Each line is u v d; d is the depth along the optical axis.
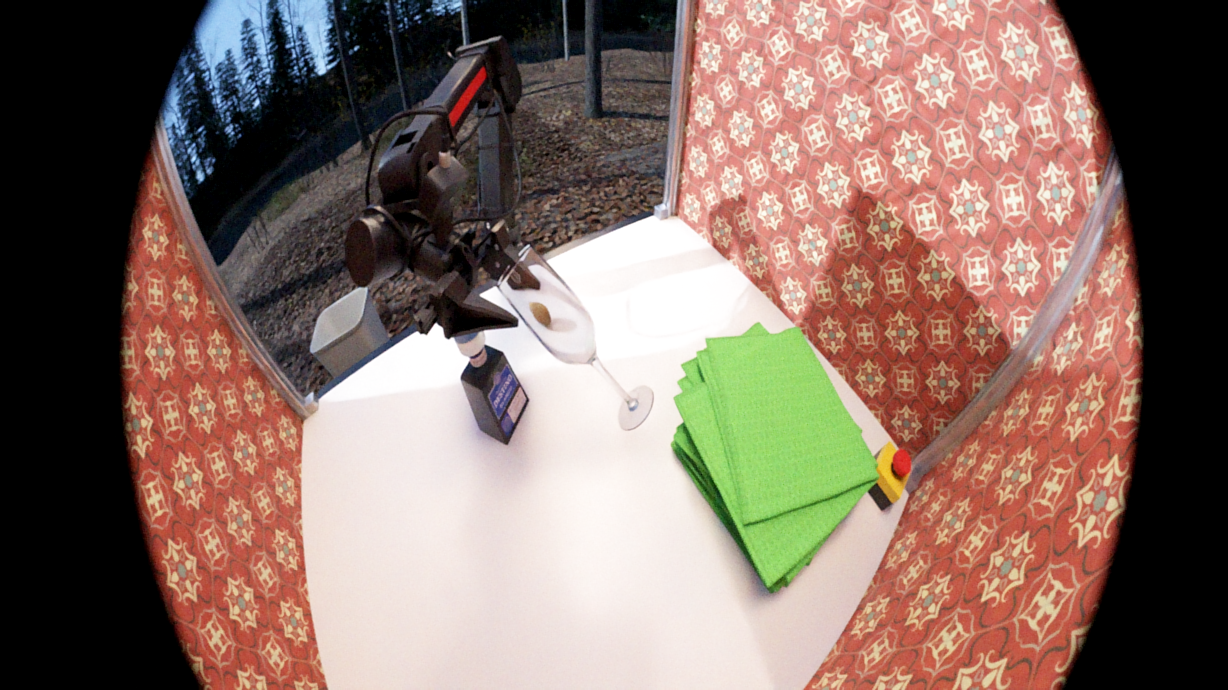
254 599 0.126
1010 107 0.112
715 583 0.361
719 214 0.709
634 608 0.343
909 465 0.359
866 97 0.312
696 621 0.333
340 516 0.348
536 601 0.340
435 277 0.292
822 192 0.459
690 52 0.552
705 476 0.411
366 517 0.360
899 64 0.239
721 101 0.559
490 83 0.364
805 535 0.310
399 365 0.534
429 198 0.238
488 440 0.465
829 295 0.526
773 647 0.304
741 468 0.361
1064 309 0.104
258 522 0.199
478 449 0.455
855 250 0.443
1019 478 0.128
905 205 0.330
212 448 0.136
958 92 0.178
